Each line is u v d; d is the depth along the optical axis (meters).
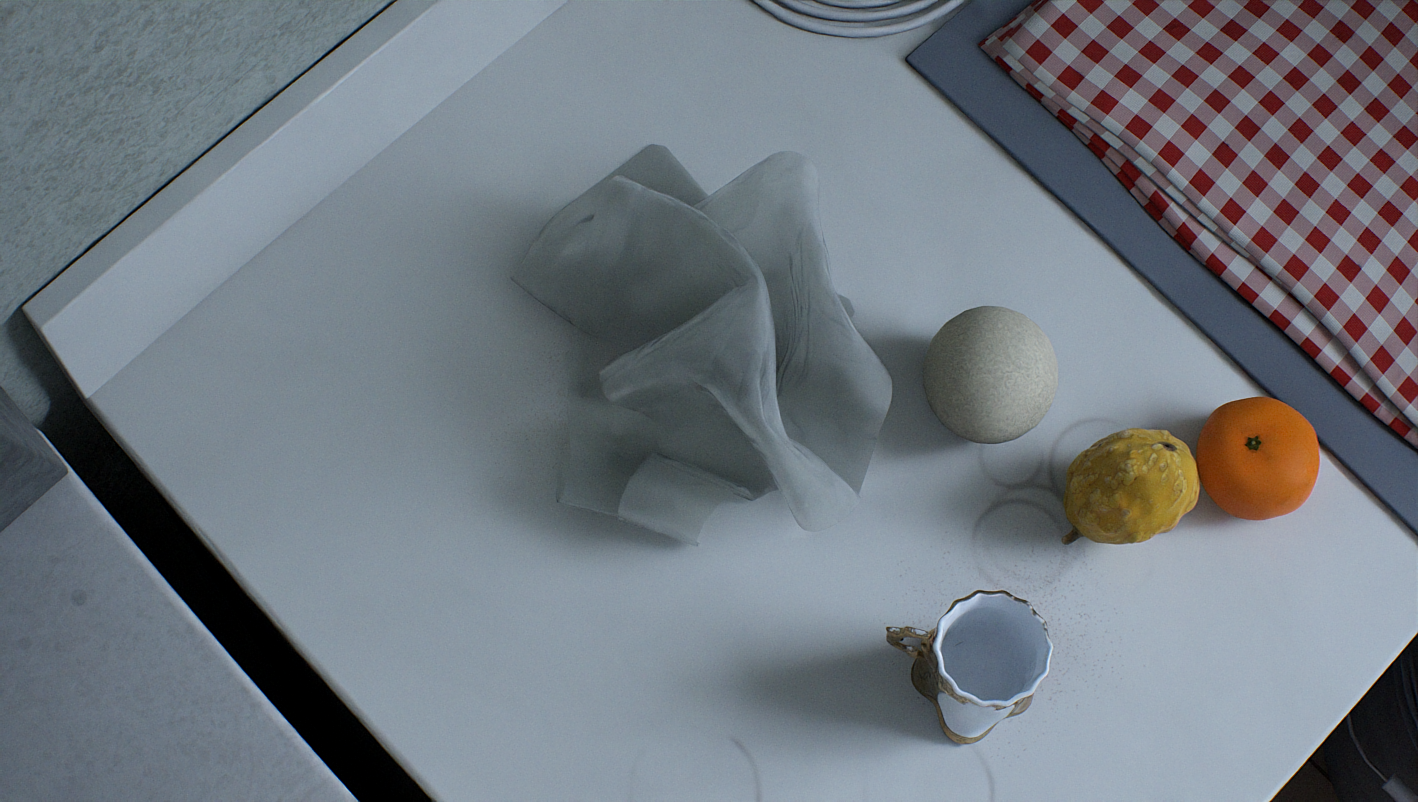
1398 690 1.759
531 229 1.204
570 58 1.247
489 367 1.172
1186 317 1.196
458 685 1.104
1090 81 1.239
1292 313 1.191
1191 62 1.249
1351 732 1.775
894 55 1.255
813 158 1.227
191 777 1.015
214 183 1.099
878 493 1.152
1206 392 1.180
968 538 1.144
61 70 0.954
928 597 1.131
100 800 1.009
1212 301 1.196
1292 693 1.116
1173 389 1.180
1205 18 1.261
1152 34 1.254
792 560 1.136
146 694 1.030
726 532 1.141
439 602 1.121
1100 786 1.094
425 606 1.120
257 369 1.167
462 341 1.177
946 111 1.242
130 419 1.153
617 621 1.120
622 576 1.130
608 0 1.263
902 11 1.260
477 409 1.162
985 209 1.219
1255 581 1.139
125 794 1.011
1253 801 1.093
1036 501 1.153
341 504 1.139
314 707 1.612
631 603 1.124
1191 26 1.258
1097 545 1.145
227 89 1.081
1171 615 1.131
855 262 1.203
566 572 1.129
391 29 1.136
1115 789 1.094
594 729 1.098
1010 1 1.267
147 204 1.093
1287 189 1.218
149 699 1.029
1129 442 1.100
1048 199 1.222
